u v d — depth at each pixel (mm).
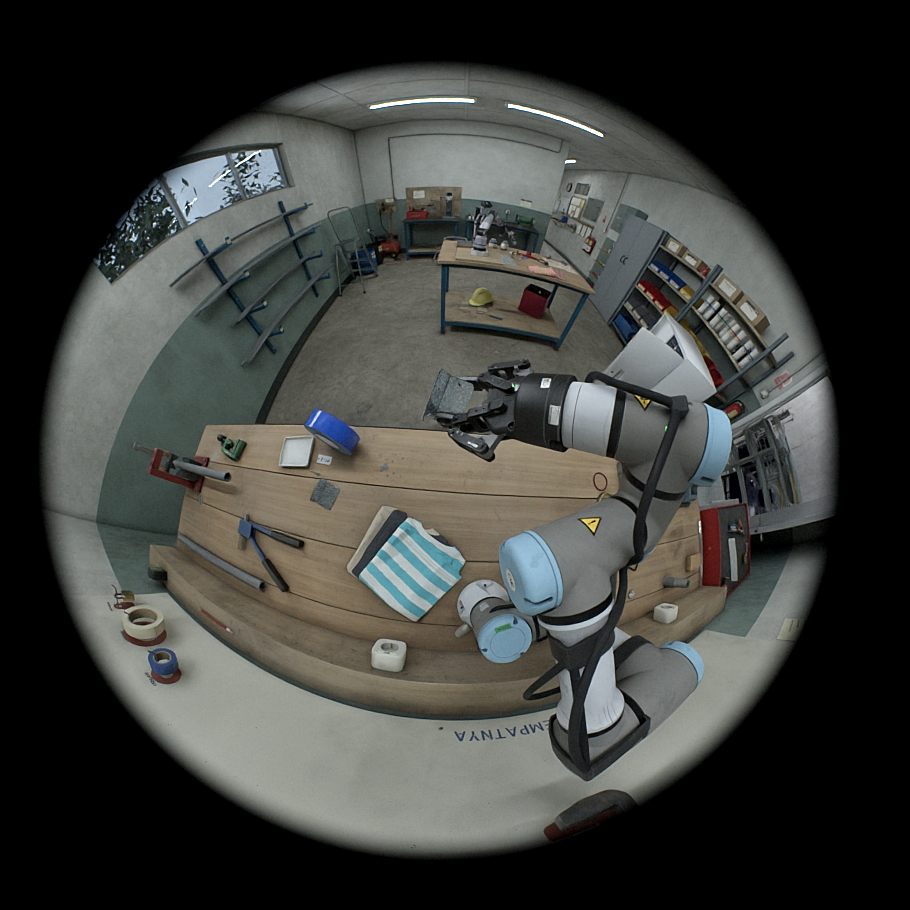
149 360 389
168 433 635
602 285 2115
